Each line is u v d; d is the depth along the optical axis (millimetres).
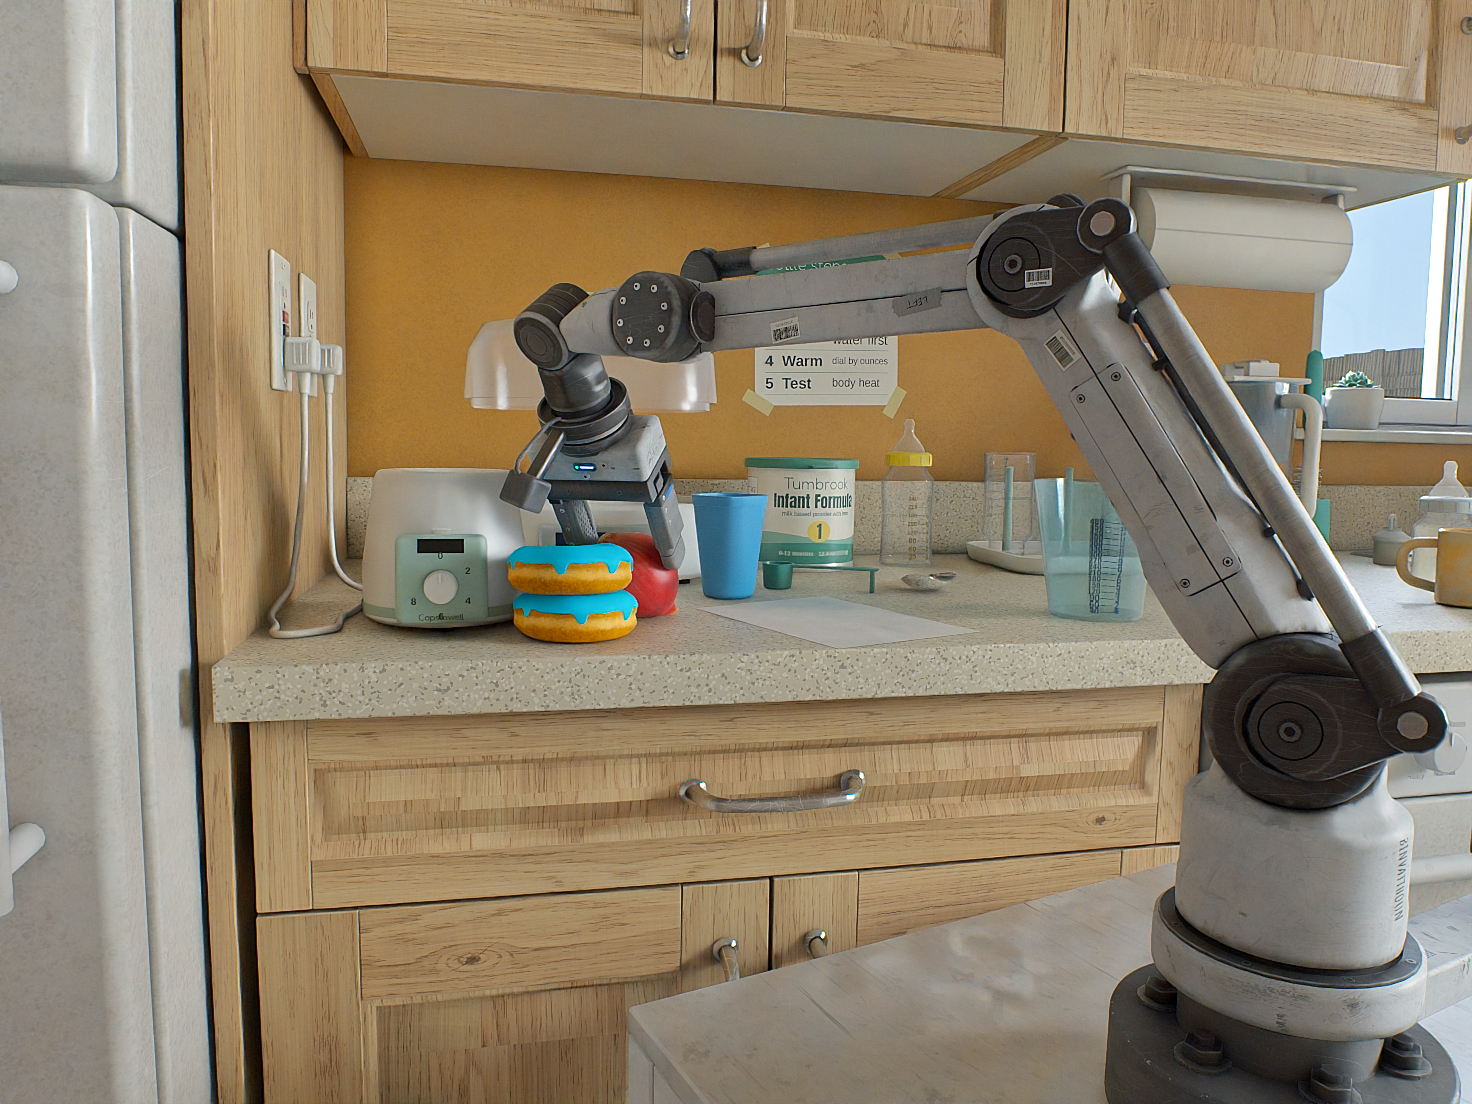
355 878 750
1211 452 502
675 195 1346
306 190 1016
